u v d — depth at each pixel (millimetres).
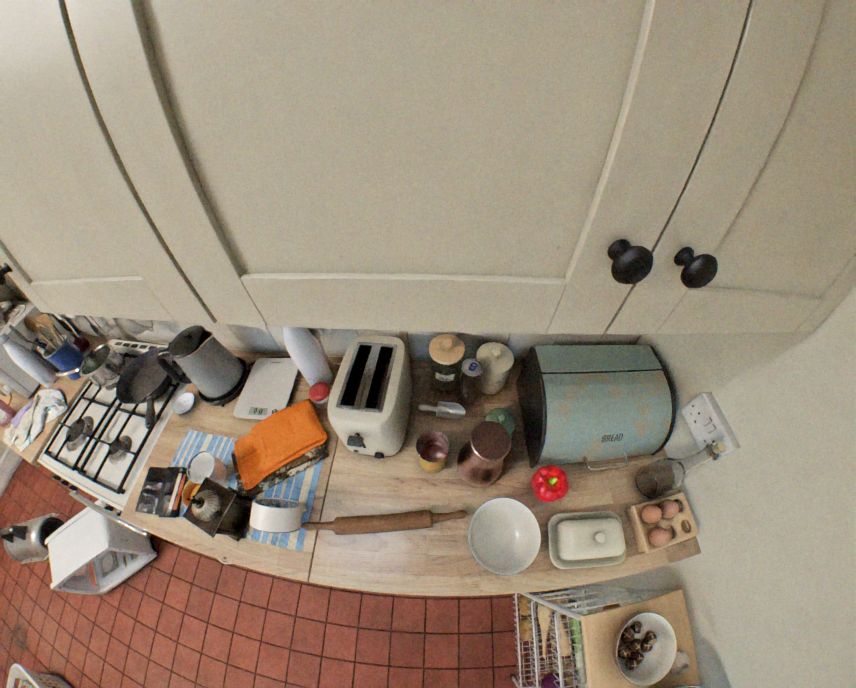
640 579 594
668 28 98
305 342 648
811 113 107
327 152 166
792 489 277
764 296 232
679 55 106
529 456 636
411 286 239
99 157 139
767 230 184
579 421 573
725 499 415
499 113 149
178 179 163
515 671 721
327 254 225
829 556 169
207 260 218
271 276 234
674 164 153
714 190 161
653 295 238
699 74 111
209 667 598
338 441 667
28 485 868
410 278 233
